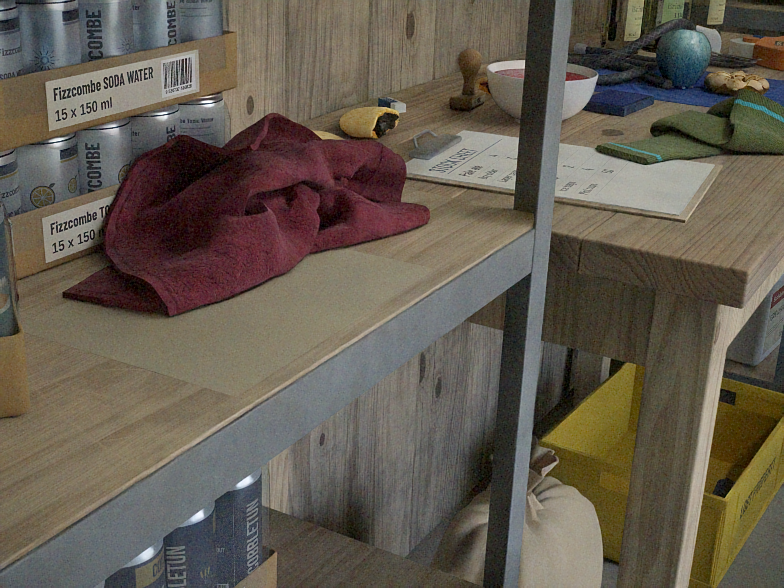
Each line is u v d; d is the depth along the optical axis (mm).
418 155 1211
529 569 1426
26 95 705
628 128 1409
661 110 1516
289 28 1342
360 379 692
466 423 2114
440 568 1462
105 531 507
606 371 2545
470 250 837
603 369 2520
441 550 1479
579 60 1795
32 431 560
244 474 599
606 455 2337
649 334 1026
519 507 1015
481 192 1121
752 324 2534
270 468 1350
